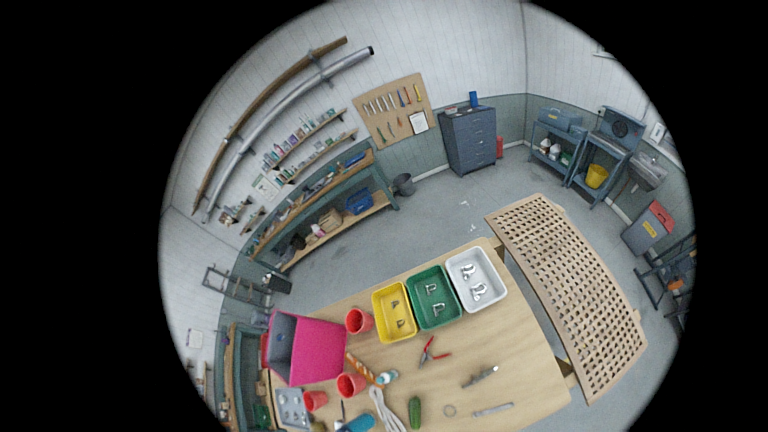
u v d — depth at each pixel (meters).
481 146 1.821
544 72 0.943
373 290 0.703
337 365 0.512
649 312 0.543
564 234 0.676
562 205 1.493
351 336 0.613
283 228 1.662
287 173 1.414
